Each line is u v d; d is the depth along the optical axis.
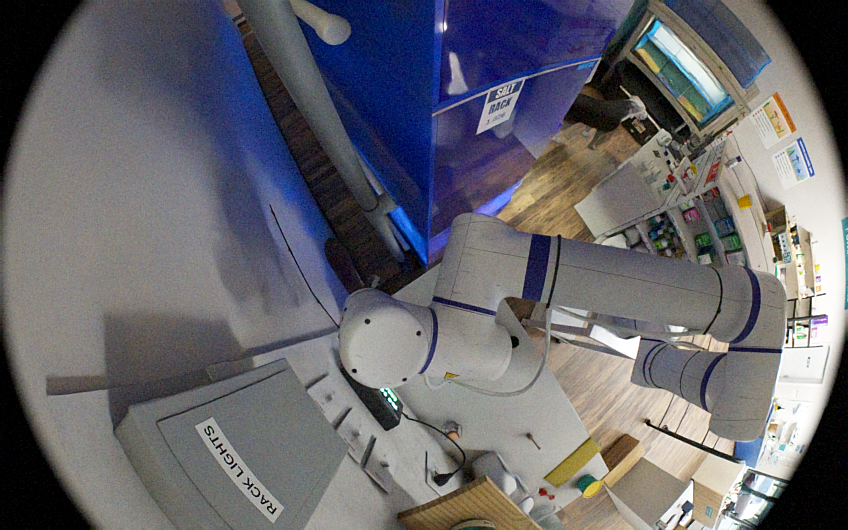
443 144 0.313
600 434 1.455
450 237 0.370
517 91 0.277
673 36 0.939
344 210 1.821
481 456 0.699
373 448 0.380
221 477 0.076
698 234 0.877
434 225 0.680
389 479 0.333
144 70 0.189
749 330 0.123
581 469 0.665
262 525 0.069
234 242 0.429
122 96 0.136
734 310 0.149
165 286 0.199
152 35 0.185
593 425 1.483
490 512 0.253
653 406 1.461
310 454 0.168
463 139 0.330
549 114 0.414
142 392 0.094
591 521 1.201
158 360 0.140
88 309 0.072
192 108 0.417
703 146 0.751
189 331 0.209
